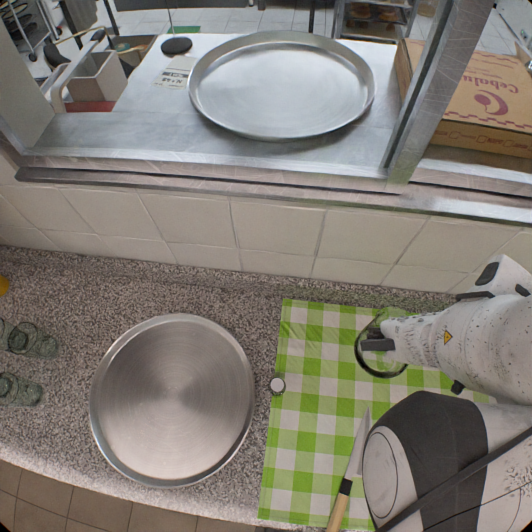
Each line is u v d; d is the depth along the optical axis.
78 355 0.707
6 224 0.667
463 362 0.245
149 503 0.569
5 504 1.236
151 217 0.571
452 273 0.607
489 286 0.268
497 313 0.227
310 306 0.751
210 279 0.735
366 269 0.639
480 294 0.258
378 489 0.168
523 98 0.476
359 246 0.564
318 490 0.577
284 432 0.628
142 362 0.698
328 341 0.712
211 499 0.574
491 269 0.288
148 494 0.577
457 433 0.152
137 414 0.647
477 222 0.458
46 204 0.570
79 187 0.510
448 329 0.271
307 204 0.477
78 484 0.582
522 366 0.182
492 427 0.159
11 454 0.603
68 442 0.620
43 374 0.686
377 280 0.677
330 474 0.590
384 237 0.529
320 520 0.552
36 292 0.782
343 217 0.495
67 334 0.730
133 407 0.654
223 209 0.517
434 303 0.693
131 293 0.777
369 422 0.630
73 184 0.504
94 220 0.603
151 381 0.679
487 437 0.152
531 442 0.151
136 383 0.677
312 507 0.563
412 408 0.180
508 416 0.169
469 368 0.239
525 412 0.175
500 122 0.445
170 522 1.247
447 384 0.660
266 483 0.585
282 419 0.640
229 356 0.701
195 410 0.651
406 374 0.674
